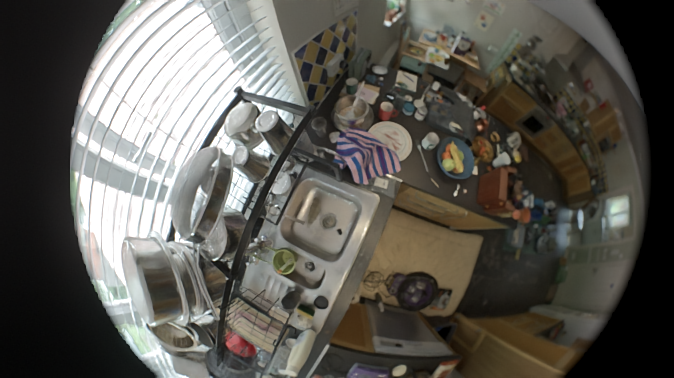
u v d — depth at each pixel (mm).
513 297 1252
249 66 405
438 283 1403
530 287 1264
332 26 612
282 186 563
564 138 1275
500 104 1767
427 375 370
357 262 682
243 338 345
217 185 185
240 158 255
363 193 783
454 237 1571
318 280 728
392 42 2061
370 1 767
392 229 1589
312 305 599
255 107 308
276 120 265
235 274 215
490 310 1228
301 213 892
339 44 778
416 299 1226
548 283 1215
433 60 1349
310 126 887
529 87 1344
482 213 772
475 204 788
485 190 746
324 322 568
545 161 2001
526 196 1681
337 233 872
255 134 321
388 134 879
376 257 1494
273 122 263
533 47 945
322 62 730
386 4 1033
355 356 493
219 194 187
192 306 123
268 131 262
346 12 638
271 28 372
